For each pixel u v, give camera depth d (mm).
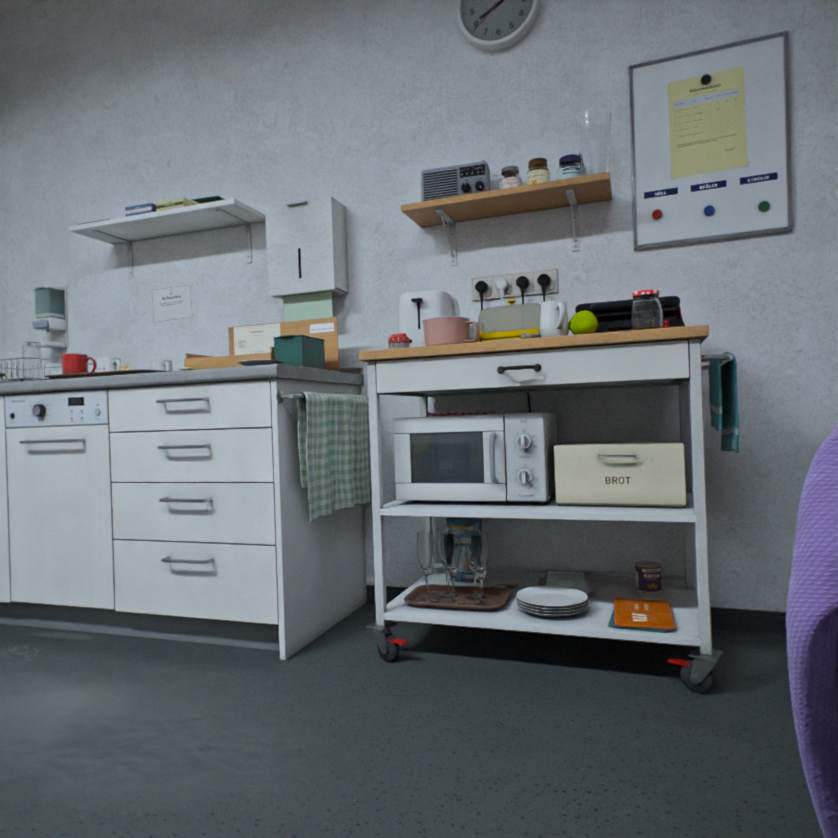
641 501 1628
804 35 1859
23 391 2107
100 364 2345
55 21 2819
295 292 2299
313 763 1261
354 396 2159
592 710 1444
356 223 2346
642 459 1626
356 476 2157
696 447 1497
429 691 1570
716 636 1886
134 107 2682
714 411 1662
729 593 1941
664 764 1219
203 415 1889
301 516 1914
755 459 1913
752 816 1061
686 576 1914
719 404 1577
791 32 1870
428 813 1091
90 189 2769
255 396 1827
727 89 1914
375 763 1253
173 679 1704
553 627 1615
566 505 1717
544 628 1623
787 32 1858
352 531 2248
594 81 2055
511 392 2092
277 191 2457
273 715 1473
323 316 2313
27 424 2124
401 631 2016
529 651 1811
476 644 1879
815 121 1852
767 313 1897
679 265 1976
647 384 1950
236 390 1849
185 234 2605
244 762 1276
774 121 1874
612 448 1652
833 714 523
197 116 2576
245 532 1845
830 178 1840
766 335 1899
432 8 2236
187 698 1583
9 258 2936
